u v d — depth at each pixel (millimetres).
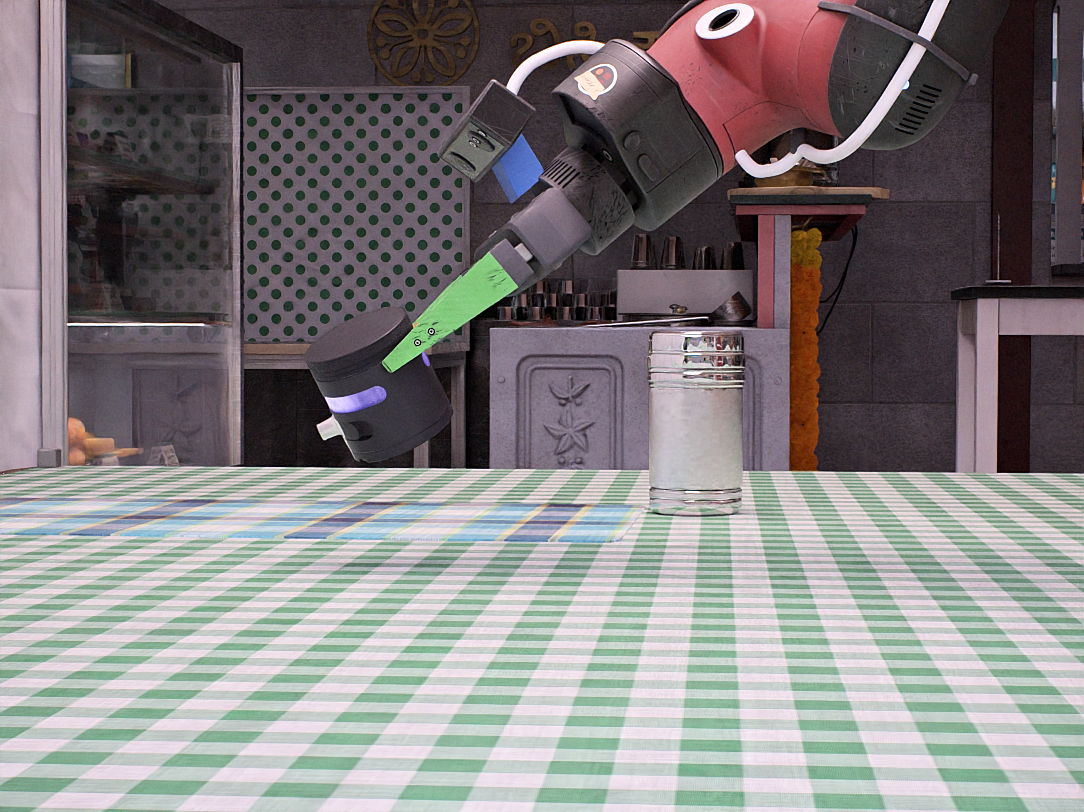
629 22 6692
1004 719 762
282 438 6415
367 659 895
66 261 2103
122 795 635
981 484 1892
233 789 644
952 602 1084
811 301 4718
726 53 1223
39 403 2102
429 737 726
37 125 2097
